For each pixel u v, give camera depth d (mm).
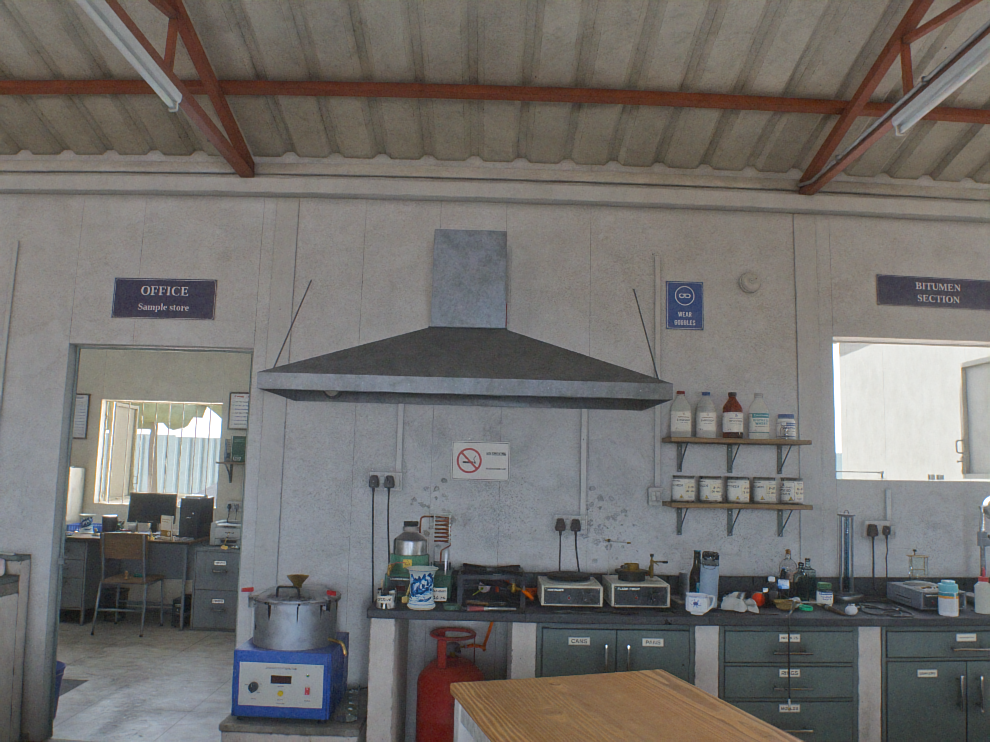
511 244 3951
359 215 3963
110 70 3416
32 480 3775
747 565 3761
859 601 3481
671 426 3733
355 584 3731
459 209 3972
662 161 4006
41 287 3899
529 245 3952
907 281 3945
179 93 2981
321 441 3816
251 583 3726
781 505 3601
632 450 3826
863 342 3992
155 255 3926
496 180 3993
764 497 3652
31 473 3779
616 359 3882
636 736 1577
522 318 3904
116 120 3725
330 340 3880
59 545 3807
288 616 3178
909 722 3094
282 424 3816
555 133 3774
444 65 3351
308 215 3960
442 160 4004
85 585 6241
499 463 3809
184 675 4922
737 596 3341
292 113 3670
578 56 3308
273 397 3833
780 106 3462
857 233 3980
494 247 3578
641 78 3419
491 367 3283
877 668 3125
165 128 3784
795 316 3920
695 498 3800
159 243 3934
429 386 3213
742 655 3124
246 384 7176
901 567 3766
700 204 3909
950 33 3059
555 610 3191
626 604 3264
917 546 3780
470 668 3332
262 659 3130
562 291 3923
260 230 3948
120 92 3463
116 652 5406
